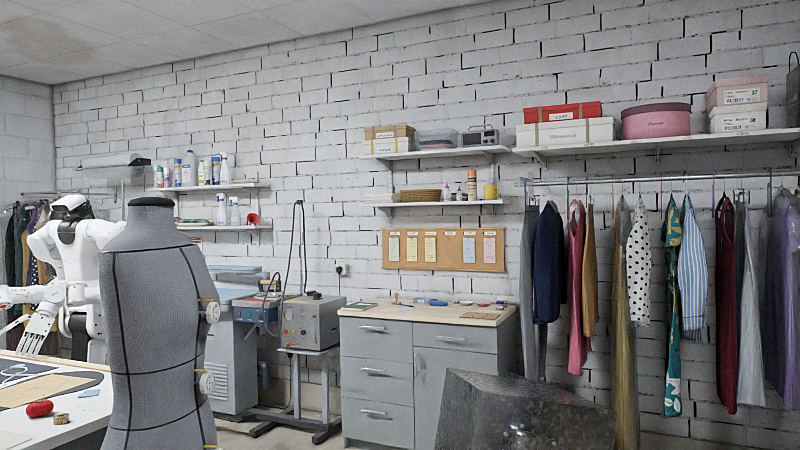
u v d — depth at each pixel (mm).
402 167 3569
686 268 2346
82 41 3893
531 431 1746
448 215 3437
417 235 3518
